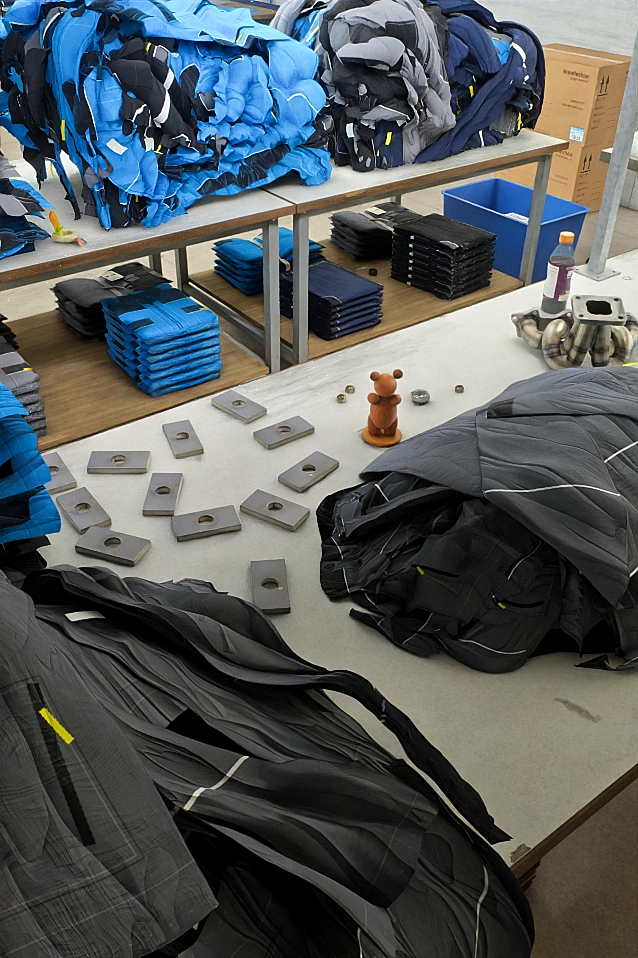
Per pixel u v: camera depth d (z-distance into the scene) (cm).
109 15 251.2
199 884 73.3
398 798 90.6
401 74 287.0
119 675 100.6
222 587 138.4
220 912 80.4
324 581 139.0
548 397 155.4
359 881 86.2
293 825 85.6
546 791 108.7
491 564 130.1
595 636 126.4
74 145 244.8
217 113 247.9
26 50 242.1
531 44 320.8
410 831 88.7
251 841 80.9
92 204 255.9
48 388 296.3
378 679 123.2
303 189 289.2
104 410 284.9
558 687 122.4
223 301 357.3
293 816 86.8
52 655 78.8
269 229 279.8
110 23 245.6
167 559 143.8
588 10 482.6
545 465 135.1
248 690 112.3
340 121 302.4
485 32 298.8
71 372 305.6
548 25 506.3
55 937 64.2
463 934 89.4
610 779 110.2
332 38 286.2
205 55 260.2
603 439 141.7
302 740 106.0
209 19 269.4
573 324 206.5
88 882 68.0
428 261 359.0
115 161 245.3
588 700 120.5
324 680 110.2
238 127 257.1
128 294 307.0
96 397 291.7
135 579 125.9
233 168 266.1
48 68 242.8
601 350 191.4
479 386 192.1
